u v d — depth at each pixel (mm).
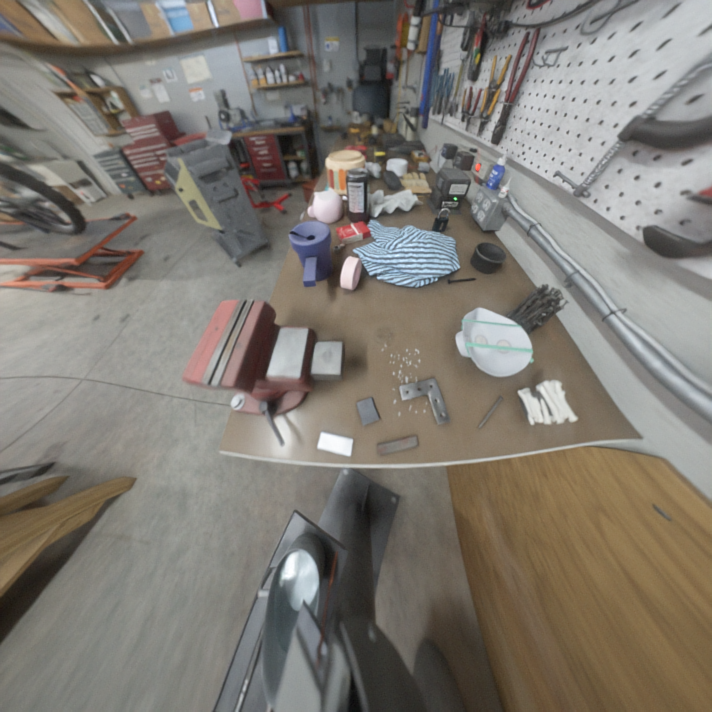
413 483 755
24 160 2665
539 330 328
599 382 254
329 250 394
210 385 167
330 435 233
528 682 374
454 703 423
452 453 217
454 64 669
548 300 275
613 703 262
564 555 279
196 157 1139
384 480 769
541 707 358
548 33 295
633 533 211
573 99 273
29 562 528
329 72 2369
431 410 254
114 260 1923
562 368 277
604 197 244
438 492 725
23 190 1151
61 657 529
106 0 1679
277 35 2052
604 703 270
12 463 779
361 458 218
